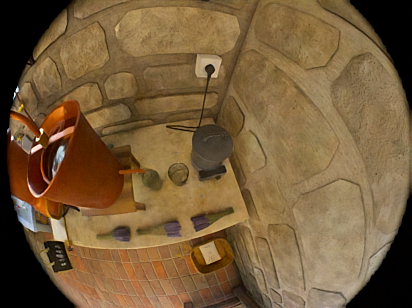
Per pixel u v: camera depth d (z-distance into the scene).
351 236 0.101
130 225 0.391
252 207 0.551
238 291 0.682
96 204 0.211
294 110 0.268
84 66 0.209
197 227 0.411
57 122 0.127
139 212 0.428
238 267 0.844
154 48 0.304
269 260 0.421
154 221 0.427
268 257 0.430
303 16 0.111
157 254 0.840
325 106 0.188
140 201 0.450
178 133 0.640
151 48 0.300
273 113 0.340
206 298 0.660
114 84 0.350
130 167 0.365
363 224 0.081
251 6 0.218
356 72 0.078
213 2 0.198
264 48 0.297
